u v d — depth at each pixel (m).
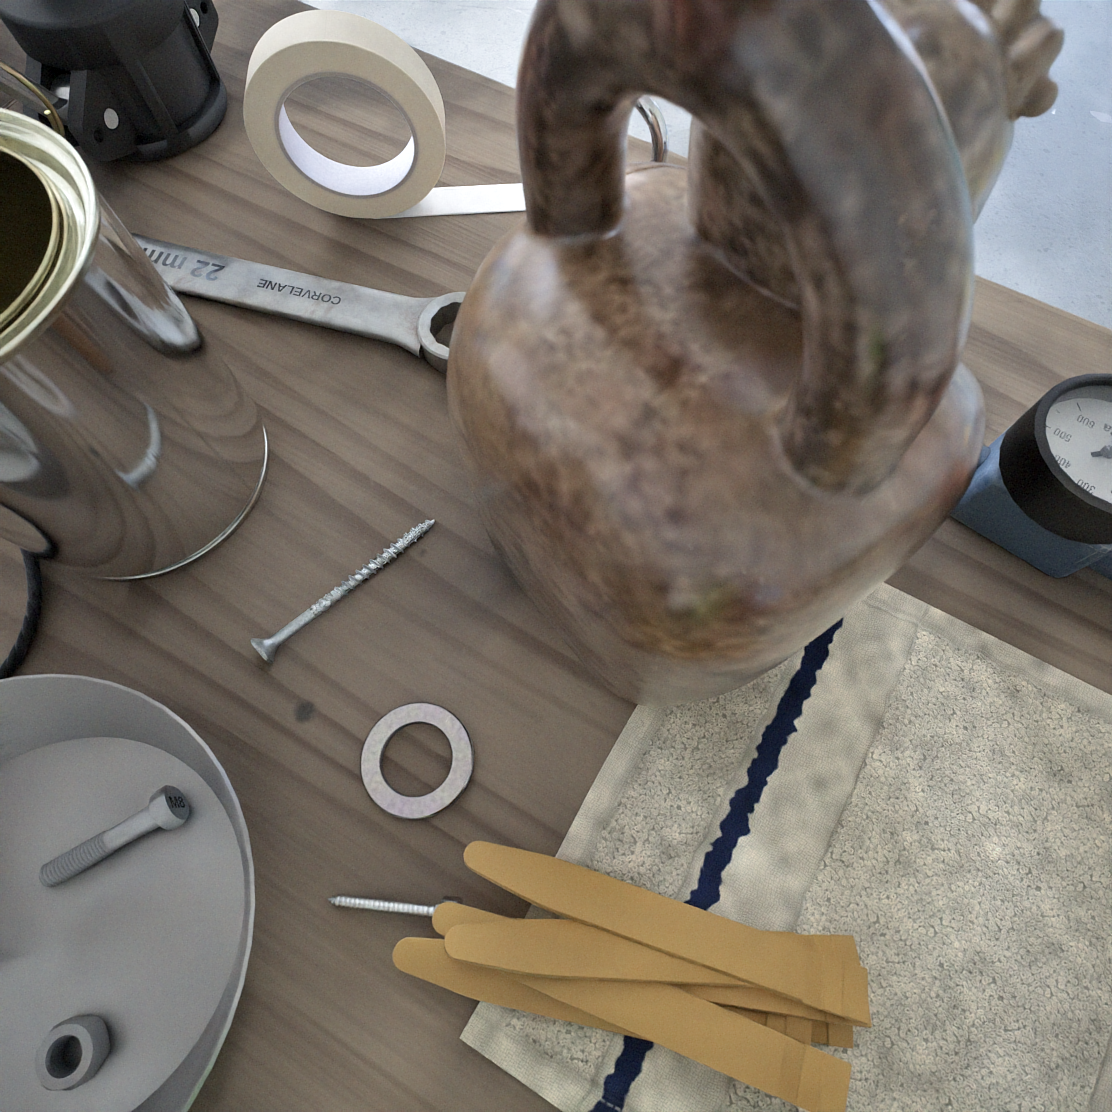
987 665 0.252
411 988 0.219
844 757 0.240
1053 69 1.693
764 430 0.137
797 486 0.135
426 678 0.254
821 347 0.107
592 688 0.253
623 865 0.228
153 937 0.220
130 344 0.194
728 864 0.228
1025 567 0.270
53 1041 0.203
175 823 0.224
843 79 0.085
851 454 0.121
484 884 0.229
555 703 0.251
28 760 0.240
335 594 0.259
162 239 0.329
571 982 0.204
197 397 0.228
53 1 0.292
